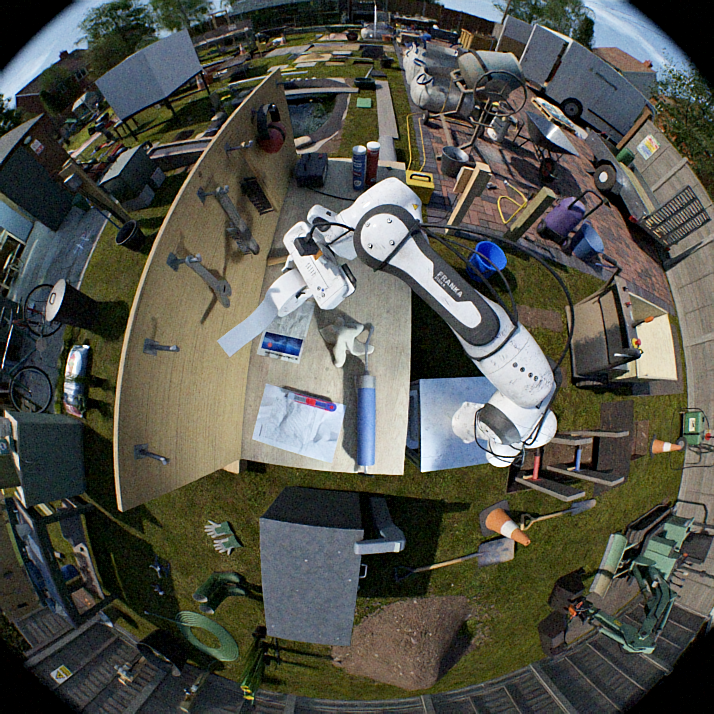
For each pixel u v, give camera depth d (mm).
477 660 1122
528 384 332
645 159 1615
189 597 1320
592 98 1955
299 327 901
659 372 1202
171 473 424
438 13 3615
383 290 929
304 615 878
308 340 892
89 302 1686
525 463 2063
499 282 1873
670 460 1454
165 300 406
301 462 813
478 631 1242
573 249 1955
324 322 905
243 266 744
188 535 1471
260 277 903
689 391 1615
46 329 1817
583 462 1982
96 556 1285
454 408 1035
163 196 2113
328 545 978
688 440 1274
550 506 1512
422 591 1400
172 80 1694
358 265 949
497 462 646
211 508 1530
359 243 328
